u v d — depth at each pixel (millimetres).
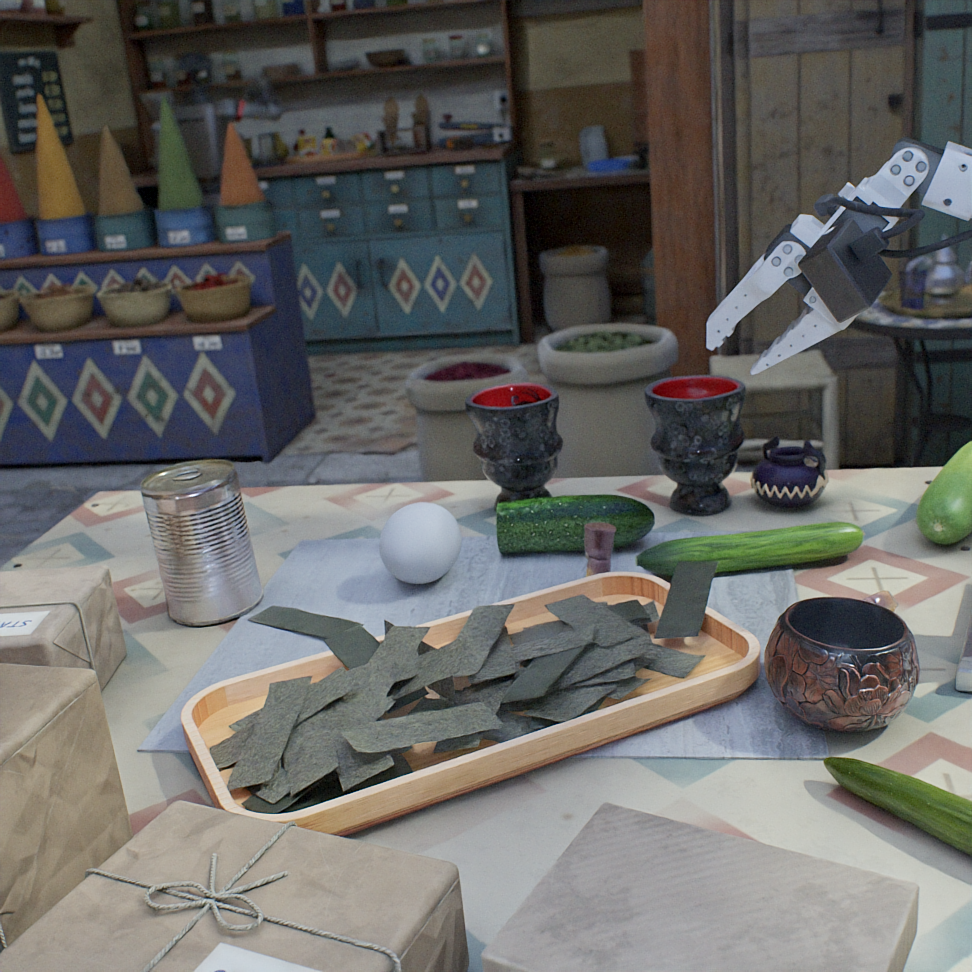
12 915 555
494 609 827
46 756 578
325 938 482
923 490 1050
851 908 457
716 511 1038
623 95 5266
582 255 5207
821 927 448
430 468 3214
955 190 676
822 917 453
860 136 3055
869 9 2948
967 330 2544
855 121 3045
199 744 697
